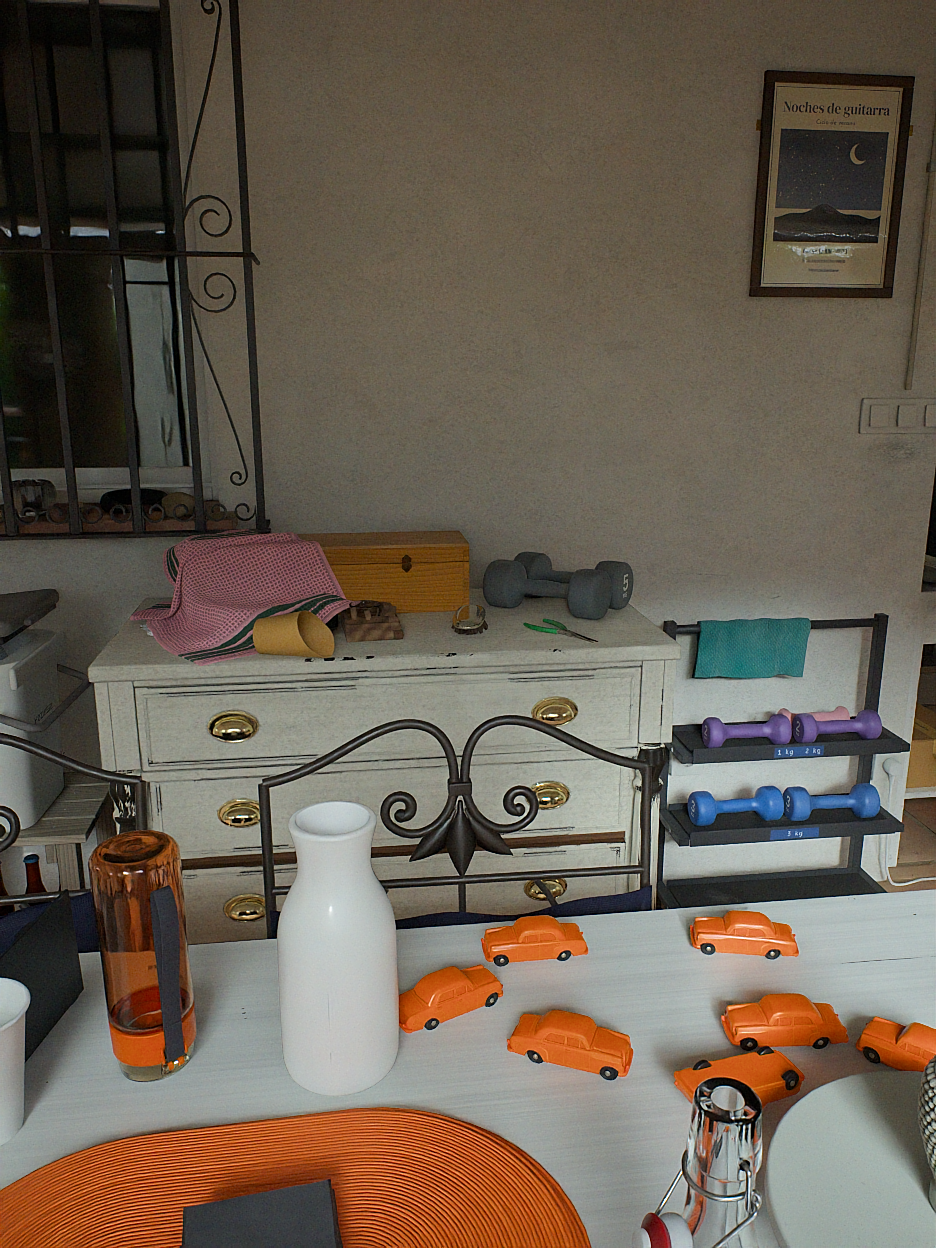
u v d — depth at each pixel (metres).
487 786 1.810
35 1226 0.685
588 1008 0.939
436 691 1.704
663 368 2.264
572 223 2.156
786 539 2.411
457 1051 0.880
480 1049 0.882
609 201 2.155
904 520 2.442
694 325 2.249
